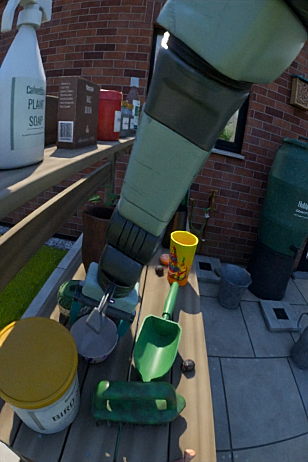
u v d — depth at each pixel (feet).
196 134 0.470
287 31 0.240
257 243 6.521
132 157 0.607
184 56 0.353
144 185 0.652
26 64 0.612
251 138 6.341
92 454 0.773
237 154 6.707
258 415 3.157
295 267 7.807
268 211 5.802
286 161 5.099
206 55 0.316
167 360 1.291
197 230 7.637
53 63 5.946
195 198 7.237
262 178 6.751
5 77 0.567
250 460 2.390
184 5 0.297
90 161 1.147
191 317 1.725
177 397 1.019
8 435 0.699
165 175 0.593
